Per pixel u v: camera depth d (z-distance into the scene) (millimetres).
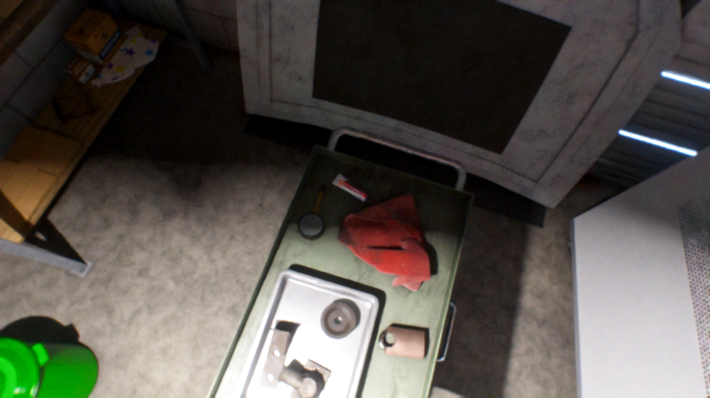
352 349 837
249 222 1787
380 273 907
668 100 1427
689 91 1364
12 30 1063
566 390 1569
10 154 1642
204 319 1614
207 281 1675
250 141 1953
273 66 1739
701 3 1076
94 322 1590
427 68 1540
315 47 1623
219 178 1866
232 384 803
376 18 1438
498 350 1617
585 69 1335
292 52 1660
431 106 1673
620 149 1738
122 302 1626
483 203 1870
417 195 989
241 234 1763
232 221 1785
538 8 1242
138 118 1976
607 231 1470
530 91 1476
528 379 1579
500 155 1765
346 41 1550
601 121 1456
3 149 1726
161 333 1585
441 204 982
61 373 1306
